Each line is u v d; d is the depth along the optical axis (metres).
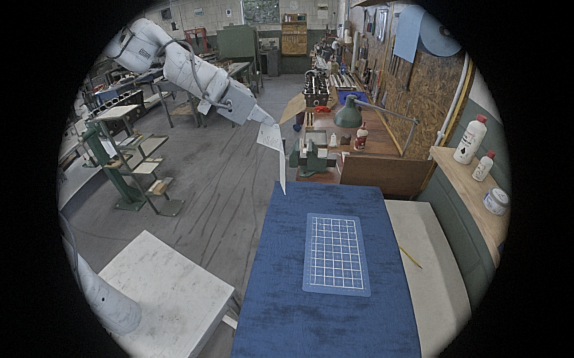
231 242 1.767
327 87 1.803
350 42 2.593
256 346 0.414
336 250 0.589
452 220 0.700
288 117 1.858
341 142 1.254
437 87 0.783
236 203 2.127
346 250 0.587
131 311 0.412
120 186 1.968
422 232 0.727
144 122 4.023
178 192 2.291
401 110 1.167
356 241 0.609
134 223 1.953
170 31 5.992
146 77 4.254
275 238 0.630
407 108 1.071
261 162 2.686
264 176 2.456
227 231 1.858
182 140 3.264
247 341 0.422
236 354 0.400
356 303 0.477
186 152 2.963
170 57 0.330
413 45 0.601
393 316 0.445
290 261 0.571
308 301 0.487
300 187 0.799
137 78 3.777
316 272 0.541
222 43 4.285
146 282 0.515
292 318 0.459
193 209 2.082
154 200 2.203
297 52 6.115
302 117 3.411
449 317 0.494
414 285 0.582
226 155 2.849
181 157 2.863
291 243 0.615
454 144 0.709
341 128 1.437
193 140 3.241
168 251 0.591
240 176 2.473
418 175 0.872
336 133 1.381
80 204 2.187
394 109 1.277
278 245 0.612
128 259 0.567
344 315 0.457
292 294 0.502
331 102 1.793
